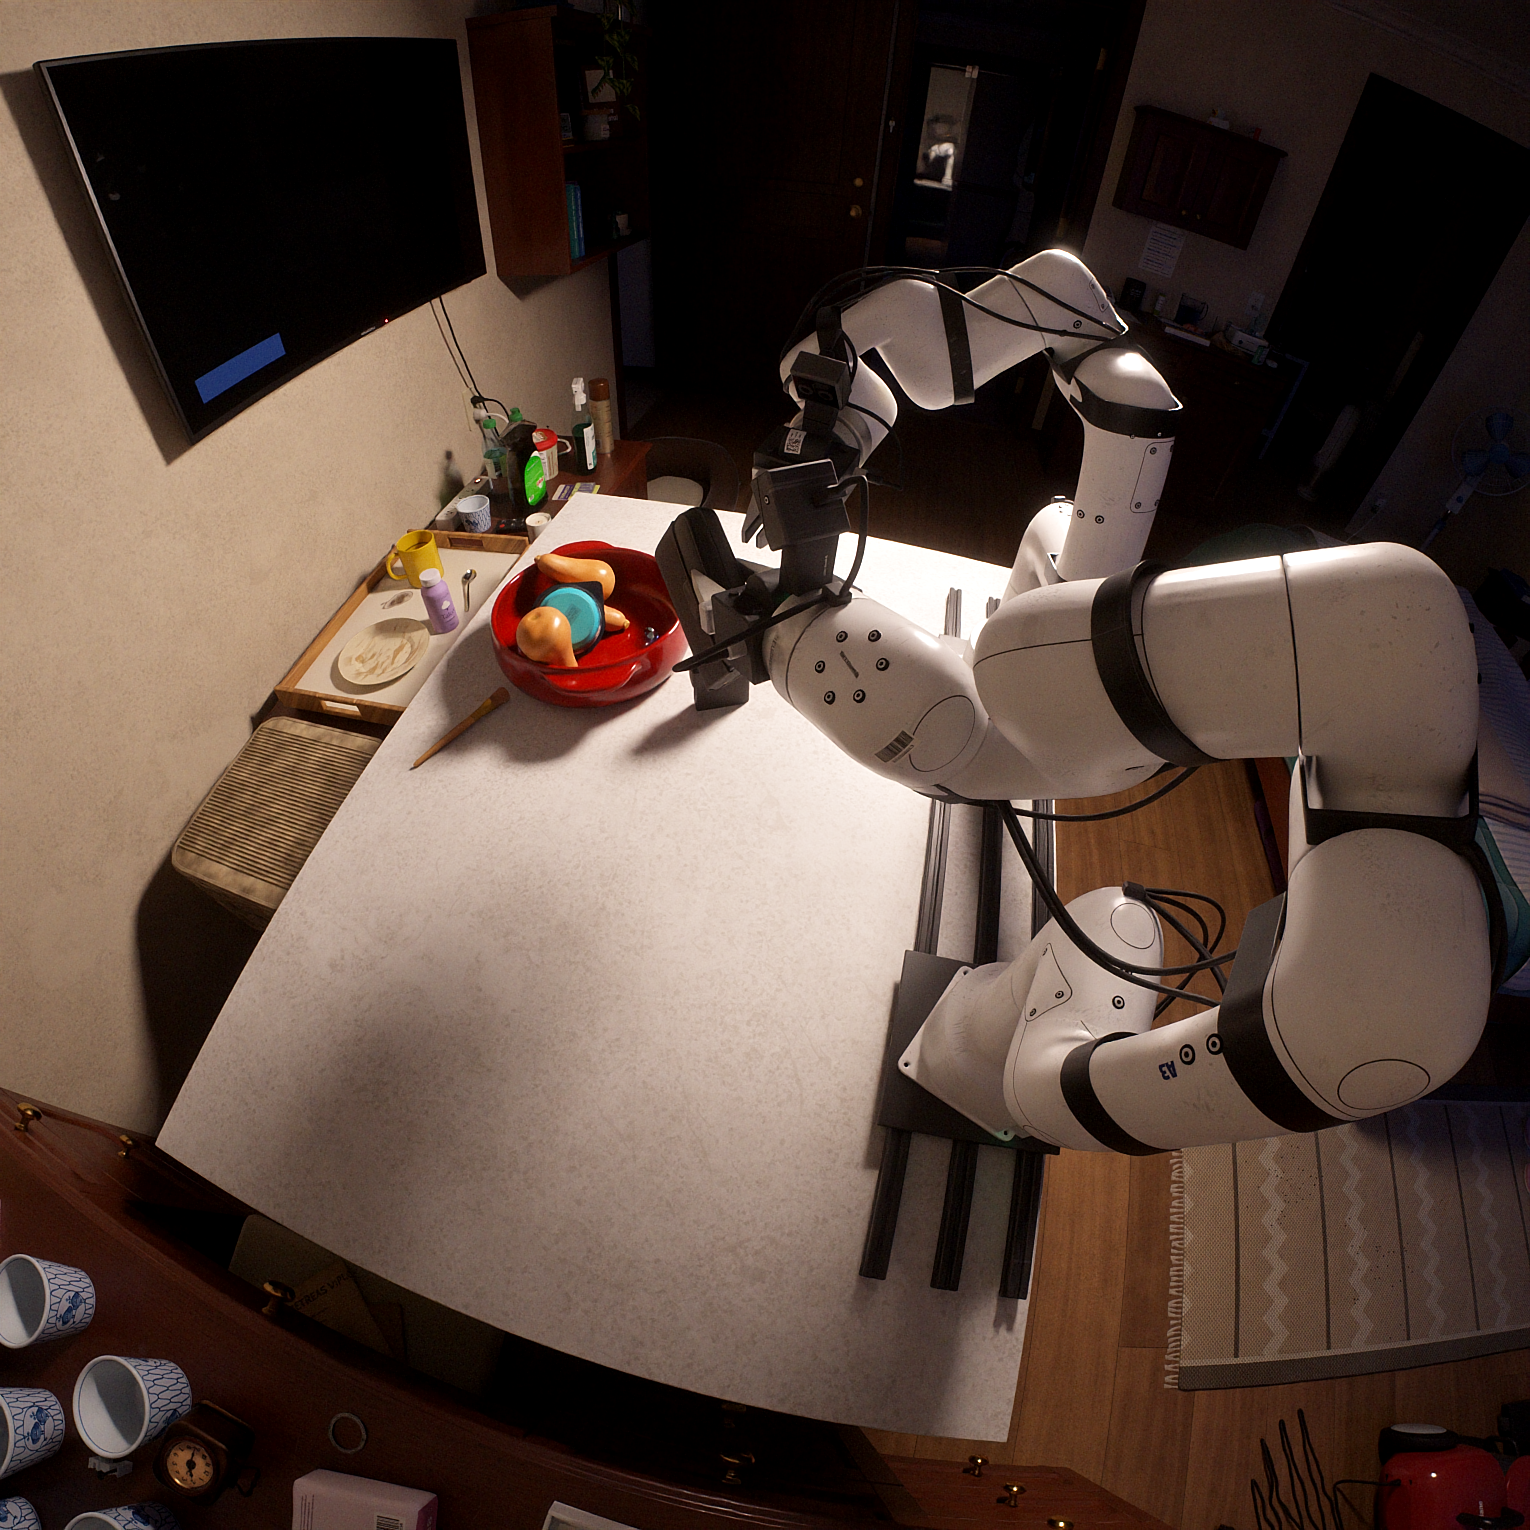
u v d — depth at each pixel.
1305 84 1.426
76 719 0.749
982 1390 0.433
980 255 4.630
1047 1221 1.108
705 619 0.427
